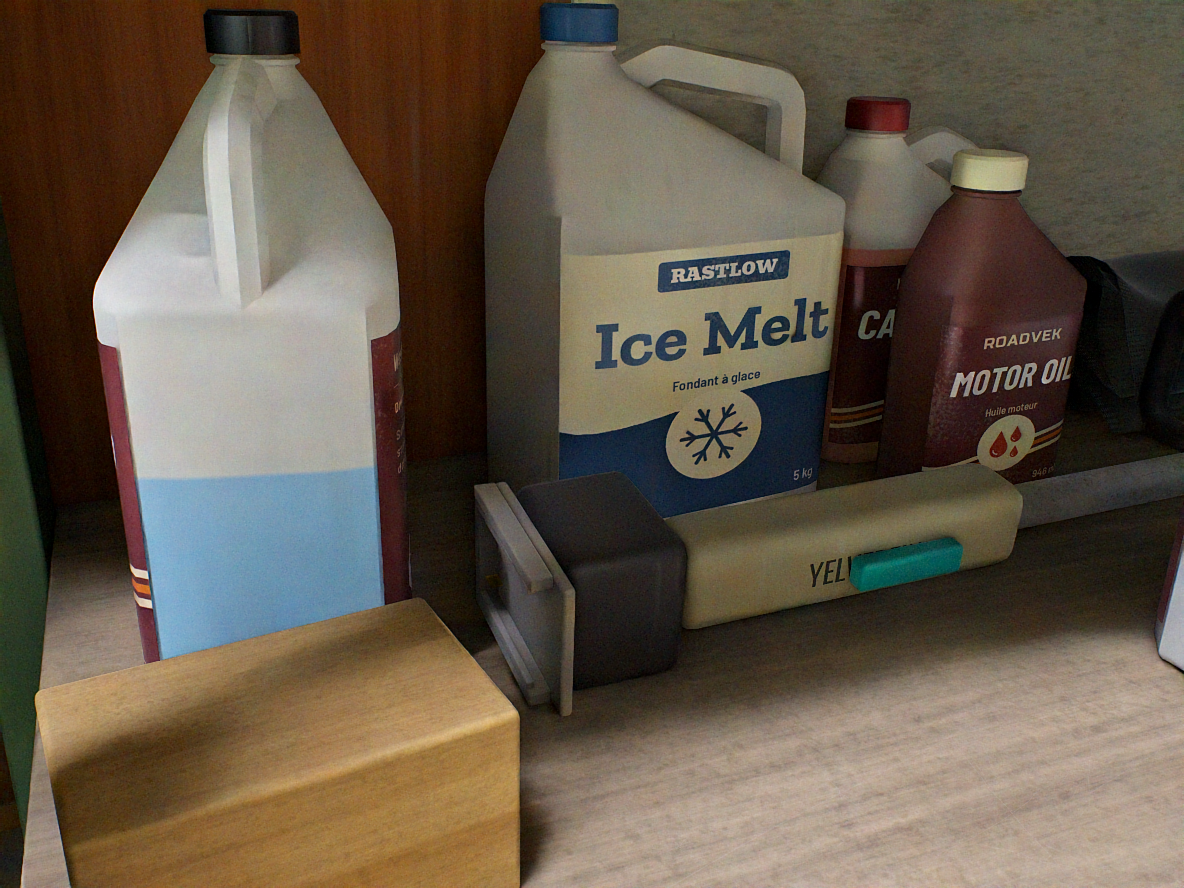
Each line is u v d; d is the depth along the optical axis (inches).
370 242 18.14
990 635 22.60
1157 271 35.45
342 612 18.77
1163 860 16.79
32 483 23.59
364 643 16.17
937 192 28.92
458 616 22.84
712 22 30.14
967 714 20.10
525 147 23.50
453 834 14.85
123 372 16.78
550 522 20.23
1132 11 35.08
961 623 23.01
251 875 13.47
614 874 16.28
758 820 17.41
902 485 22.78
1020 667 21.54
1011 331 25.97
